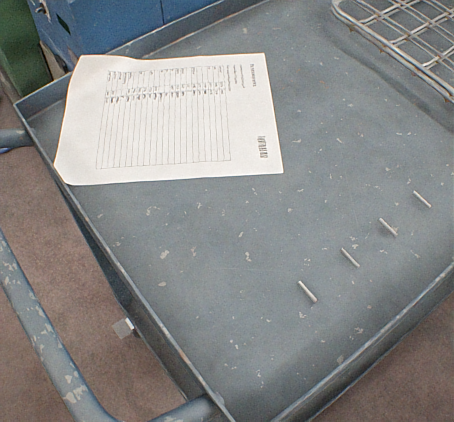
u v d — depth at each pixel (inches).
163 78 25.99
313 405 39.17
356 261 19.76
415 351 47.03
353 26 26.26
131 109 24.83
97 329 49.91
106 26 37.82
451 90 22.87
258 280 19.52
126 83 25.90
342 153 22.78
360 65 26.11
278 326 18.45
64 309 51.21
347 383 39.99
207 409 15.73
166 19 41.19
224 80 25.70
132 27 39.56
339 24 28.20
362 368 40.61
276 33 27.80
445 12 29.14
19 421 44.64
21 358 48.29
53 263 54.25
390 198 21.33
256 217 21.09
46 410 45.31
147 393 46.18
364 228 20.57
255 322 18.58
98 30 37.62
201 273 19.79
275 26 28.18
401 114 24.04
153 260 20.19
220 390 17.23
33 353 48.59
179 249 20.41
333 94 24.91
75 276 53.29
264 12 29.01
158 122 24.25
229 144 23.29
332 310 18.69
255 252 20.20
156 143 23.52
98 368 47.65
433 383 45.05
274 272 19.68
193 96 25.12
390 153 22.70
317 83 25.38
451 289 43.99
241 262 19.98
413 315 42.90
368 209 21.07
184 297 19.26
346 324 18.35
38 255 54.87
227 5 28.07
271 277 19.56
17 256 54.90
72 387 14.10
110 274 39.07
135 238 20.78
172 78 25.96
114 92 25.59
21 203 58.91
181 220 21.16
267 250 20.22
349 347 17.85
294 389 17.12
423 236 20.23
